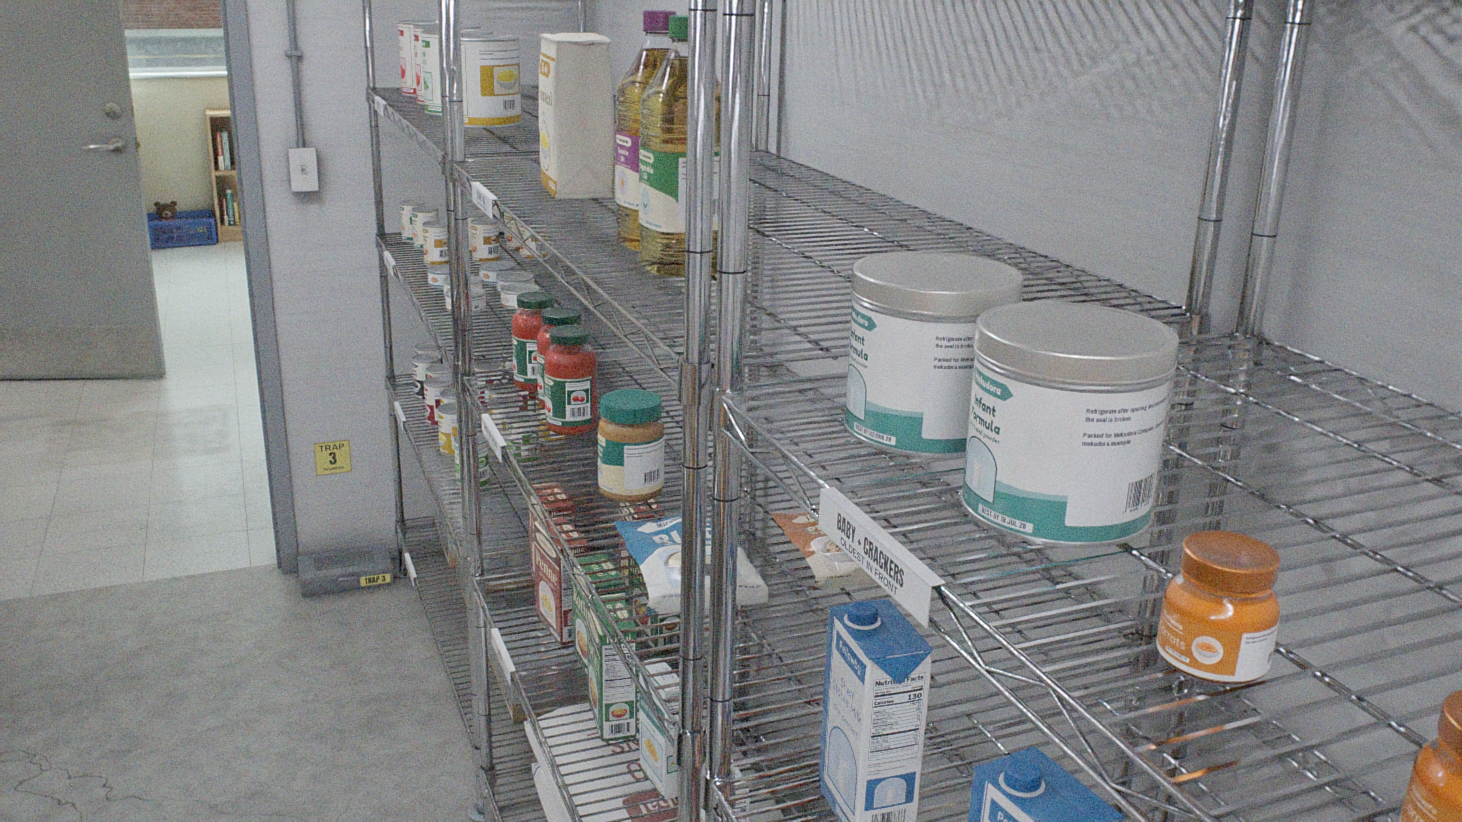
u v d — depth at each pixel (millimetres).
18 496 4205
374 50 3372
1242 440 1315
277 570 3761
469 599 2542
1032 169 1651
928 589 748
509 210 1784
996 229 1744
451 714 3078
